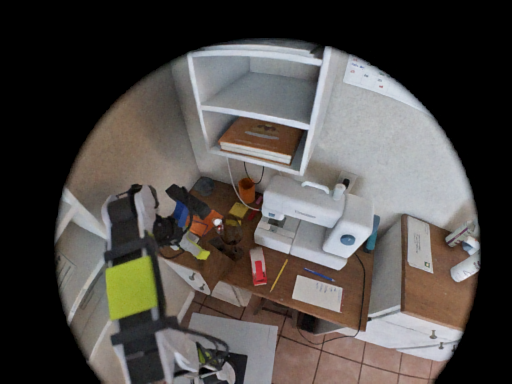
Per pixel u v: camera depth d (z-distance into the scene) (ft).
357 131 1.888
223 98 1.331
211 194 3.192
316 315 2.304
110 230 0.873
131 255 0.835
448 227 2.389
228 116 1.694
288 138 1.575
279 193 1.968
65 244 1.058
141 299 0.755
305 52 0.822
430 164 1.832
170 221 1.367
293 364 4.107
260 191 3.231
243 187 3.093
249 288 2.429
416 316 1.867
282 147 1.504
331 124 1.929
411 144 1.759
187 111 2.338
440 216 2.312
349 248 2.136
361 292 2.456
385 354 4.224
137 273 0.795
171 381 0.653
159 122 2.094
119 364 2.653
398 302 2.054
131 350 0.684
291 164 1.551
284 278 2.513
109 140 1.581
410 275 2.063
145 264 0.814
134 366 0.660
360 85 1.485
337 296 2.394
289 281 2.495
